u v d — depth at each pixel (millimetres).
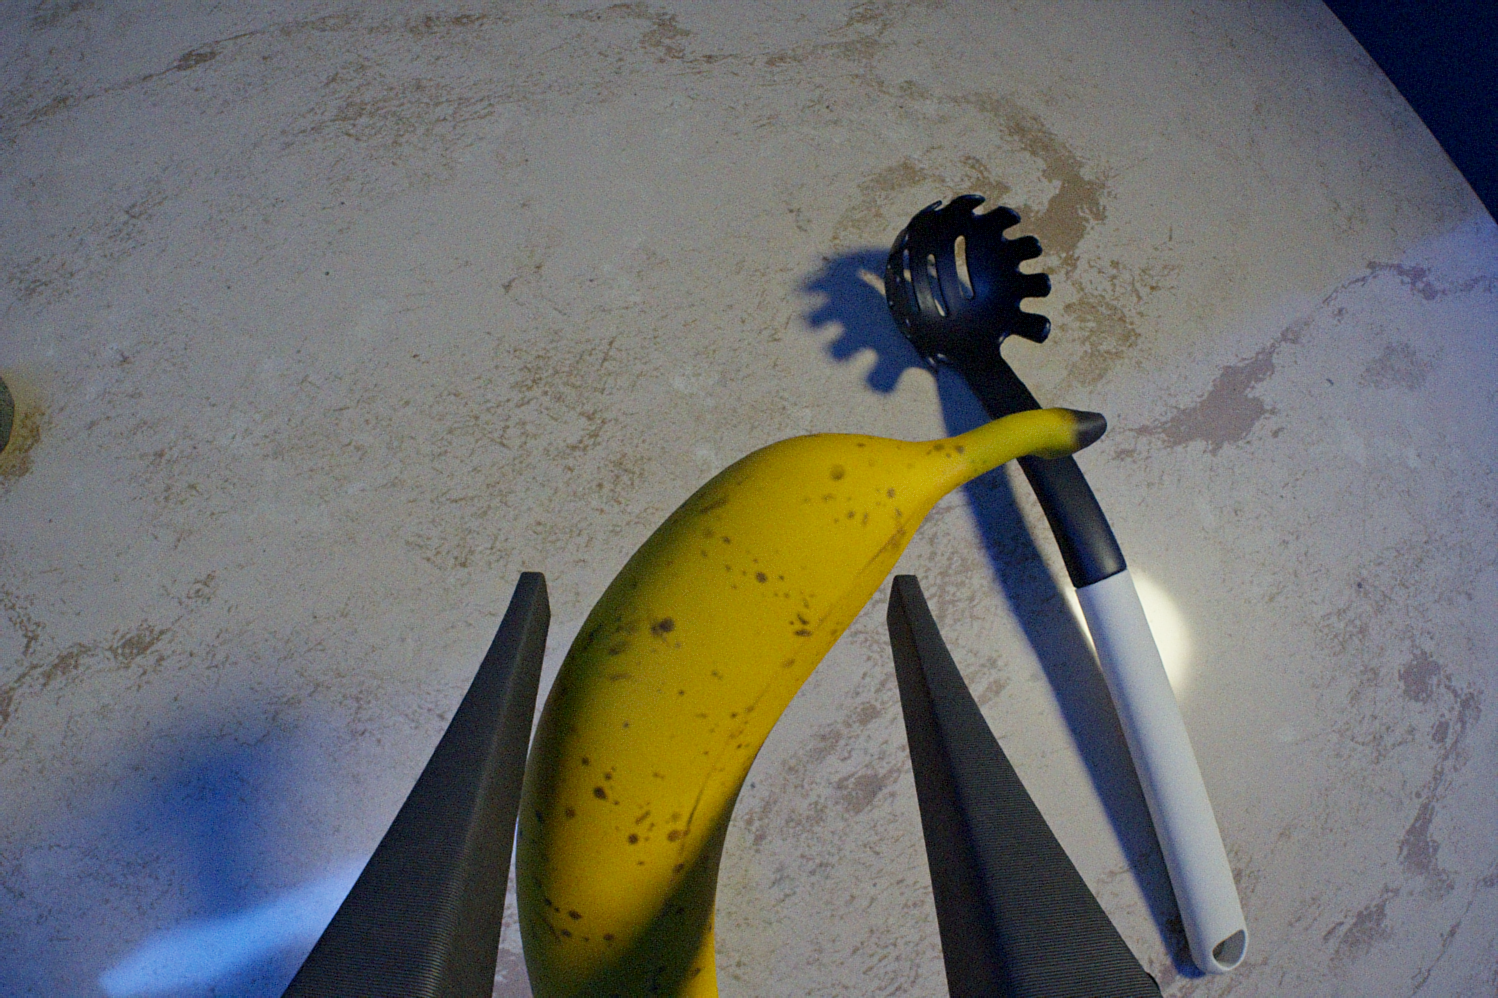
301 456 319
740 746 124
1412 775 330
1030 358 371
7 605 282
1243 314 396
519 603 128
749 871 292
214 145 359
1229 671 336
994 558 340
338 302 341
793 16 421
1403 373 401
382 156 366
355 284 344
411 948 78
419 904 82
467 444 329
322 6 393
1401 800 326
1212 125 438
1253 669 338
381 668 298
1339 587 355
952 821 99
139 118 360
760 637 119
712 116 393
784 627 119
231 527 306
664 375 347
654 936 124
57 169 346
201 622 293
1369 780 327
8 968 237
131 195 346
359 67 382
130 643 286
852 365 359
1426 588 362
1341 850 316
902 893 295
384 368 334
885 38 424
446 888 85
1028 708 322
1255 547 356
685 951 129
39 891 250
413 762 289
